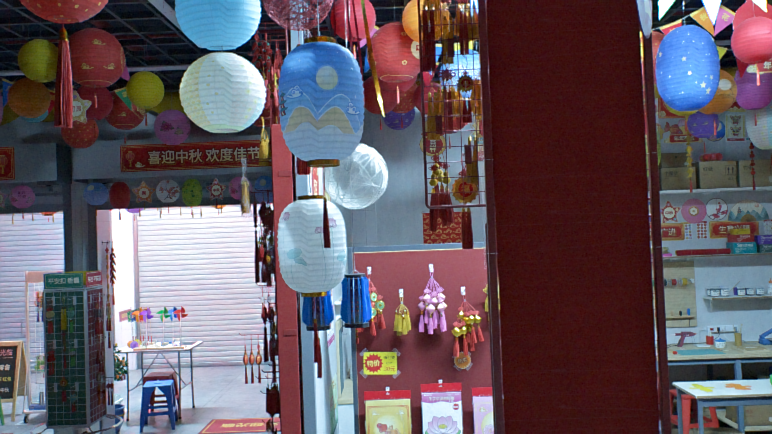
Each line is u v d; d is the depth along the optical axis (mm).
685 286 6617
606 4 2355
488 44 2359
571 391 2322
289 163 3680
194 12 2589
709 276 6640
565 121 2347
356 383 3975
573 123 2346
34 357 10946
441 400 3909
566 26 2356
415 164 6721
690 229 6653
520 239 2339
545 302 2331
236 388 9186
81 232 6748
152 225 10976
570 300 2330
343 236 2571
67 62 2901
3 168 6490
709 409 5989
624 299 2327
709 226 6651
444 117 2362
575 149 2344
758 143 5719
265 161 3890
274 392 3705
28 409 7858
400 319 3905
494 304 2312
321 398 3911
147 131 6778
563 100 2349
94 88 4349
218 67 2595
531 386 2324
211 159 6456
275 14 2377
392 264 3992
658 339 2306
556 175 2342
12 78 6182
